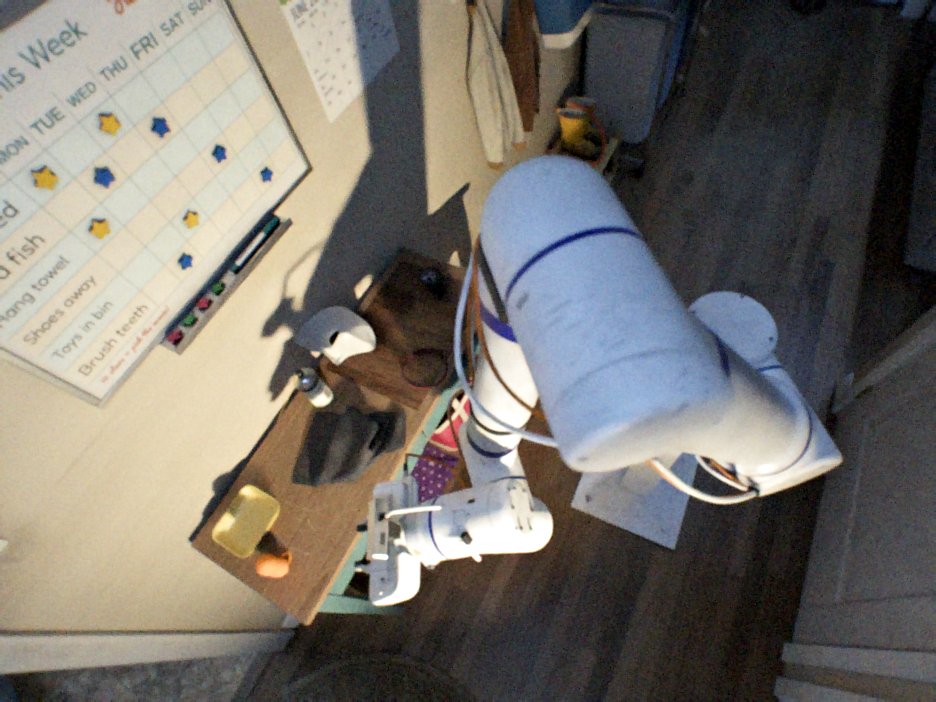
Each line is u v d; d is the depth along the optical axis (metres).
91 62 0.602
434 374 1.186
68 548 0.813
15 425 0.676
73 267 0.667
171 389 0.894
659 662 1.489
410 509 0.754
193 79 0.723
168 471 0.952
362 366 1.221
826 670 1.230
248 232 0.915
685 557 1.624
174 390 0.900
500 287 0.429
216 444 1.044
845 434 1.652
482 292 0.509
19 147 0.567
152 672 1.632
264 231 0.912
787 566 1.575
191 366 0.916
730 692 1.431
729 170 2.456
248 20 0.777
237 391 1.047
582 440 0.330
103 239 0.690
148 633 1.036
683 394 0.307
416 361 1.210
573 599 1.602
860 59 2.773
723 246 2.229
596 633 1.547
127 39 0.628
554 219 0.388
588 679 1.489
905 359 1.429
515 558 1.684
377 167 1.207
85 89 0.606
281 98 0.887
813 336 1.961
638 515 1.693
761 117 2.621
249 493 1.083
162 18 0.656
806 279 2.094
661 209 2.379
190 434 0.970
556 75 2.056
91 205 0.660
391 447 1.083
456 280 1.320
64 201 0.629
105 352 0.749
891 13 2.960
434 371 1.190
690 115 2.691
